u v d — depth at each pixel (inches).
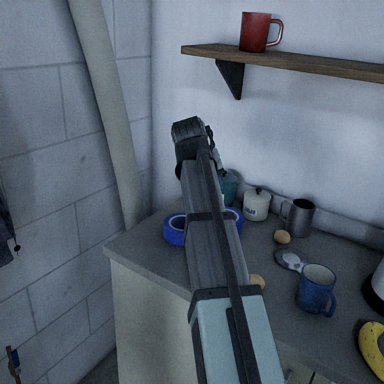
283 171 45.75
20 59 34.94
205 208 22.54
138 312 41.60
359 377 26.73
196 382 40.23
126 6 43.94
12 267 42.06
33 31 35.14
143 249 38.98
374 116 37.35
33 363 50.37
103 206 52.23
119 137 45.77
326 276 32.61
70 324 54.53
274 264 38.17
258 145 46.37
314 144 42.12
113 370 63.87
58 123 41.04
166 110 52.84
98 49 38.49
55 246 46.76
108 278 59.04
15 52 34.31
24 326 46.67
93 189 49.34
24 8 33.70
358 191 41.28
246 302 18.16
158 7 47.02
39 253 44.85
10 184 38.37
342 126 39.55
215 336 16.84
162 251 38.89
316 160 42.72
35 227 43.02
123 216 55.18
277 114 43.31
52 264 47.34
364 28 34.91
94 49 38.40
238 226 41.90
